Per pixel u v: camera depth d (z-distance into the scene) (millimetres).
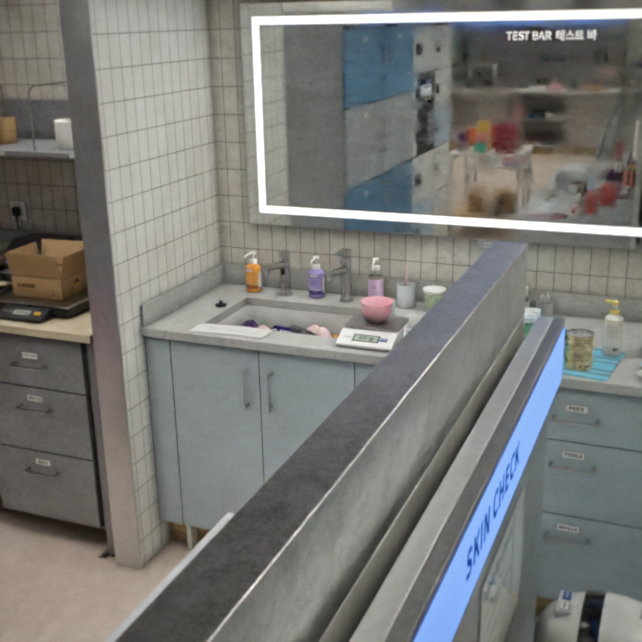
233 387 3209
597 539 2868
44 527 3719
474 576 1050
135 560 3417
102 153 2944
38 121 3892
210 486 3378
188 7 3343
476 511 1021
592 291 3247
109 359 3180
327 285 3612
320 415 3111
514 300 1535
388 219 3411
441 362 1107
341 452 853
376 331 3041
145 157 3181
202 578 666
